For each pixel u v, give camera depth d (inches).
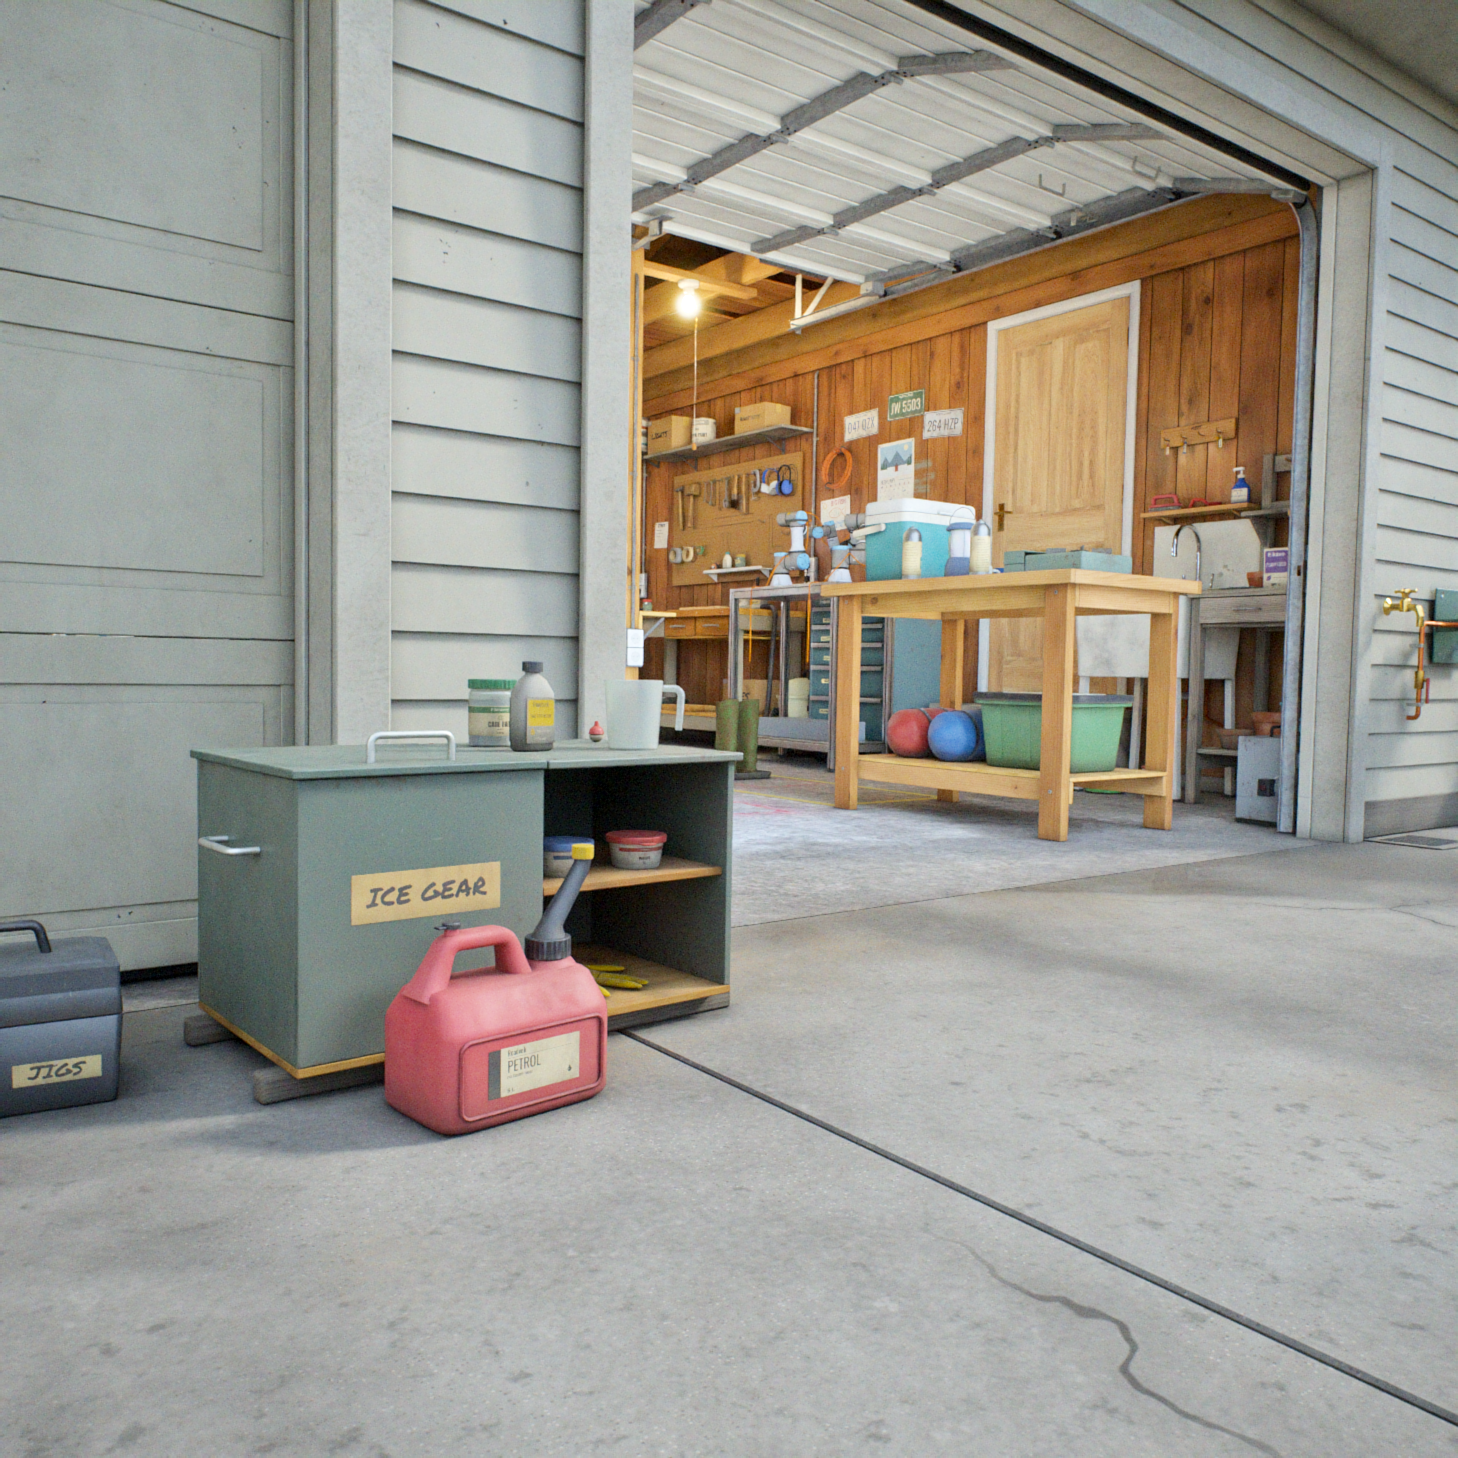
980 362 264.14
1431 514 167.93
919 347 278.50
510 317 84.49
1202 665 200.21
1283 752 165.03
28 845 73.66
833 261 214.62
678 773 76.20
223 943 64.55
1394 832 165.54
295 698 81.97
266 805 59.17
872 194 181.82
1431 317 164.75
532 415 85.71
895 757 183.92
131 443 75.88
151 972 78.76
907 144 164.37
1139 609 159.51
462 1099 53.40
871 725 265.65
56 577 73.91
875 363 289.99
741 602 319.76
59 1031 55.84
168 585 77.69
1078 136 154.14
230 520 79.62
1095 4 117.50
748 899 110.52
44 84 72.10
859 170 173.19
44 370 72.87
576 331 87.61
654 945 78.51
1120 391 236.25
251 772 60.71
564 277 86.73
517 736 69.97
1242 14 134.88
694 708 318.87
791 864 130.82
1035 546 253.25
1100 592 154.43
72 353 73.70
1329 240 156.10
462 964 61.90
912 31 128.71
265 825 59.33
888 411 286.67
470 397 82.92
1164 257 227.19
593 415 86.97
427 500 81.64
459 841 61.44
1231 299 217.51
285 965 57.64
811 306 241.15
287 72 80.27
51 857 74.43
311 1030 57.05
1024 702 162.73
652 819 78.40
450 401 82.04
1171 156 159.94
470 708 73.67
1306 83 143.58
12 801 73.04
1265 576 190.93
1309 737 159.30
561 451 87.44
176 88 76.36
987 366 261.85
